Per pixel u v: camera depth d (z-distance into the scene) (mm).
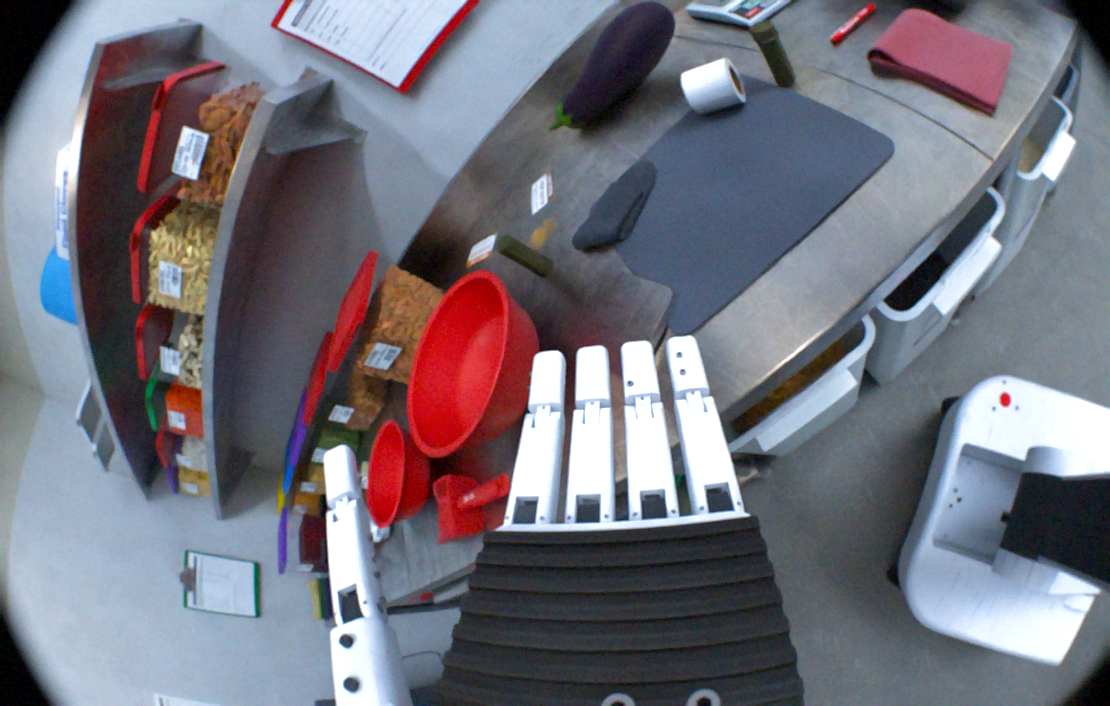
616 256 424
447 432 466
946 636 441
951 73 142
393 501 596
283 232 626
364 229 709
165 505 762
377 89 494
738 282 301
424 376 507
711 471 106
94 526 436
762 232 293
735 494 98
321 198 612
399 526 648
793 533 886
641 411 134
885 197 214
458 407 512
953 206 168
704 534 78
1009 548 204
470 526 442
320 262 722
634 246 402
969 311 635
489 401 341
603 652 59
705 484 103
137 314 497
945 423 499
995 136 125
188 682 434
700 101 340
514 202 661
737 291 300
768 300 280
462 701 51
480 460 504
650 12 352
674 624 61
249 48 309
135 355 531
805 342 250
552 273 504
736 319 298
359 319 536
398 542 637
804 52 285
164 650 438
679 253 355
